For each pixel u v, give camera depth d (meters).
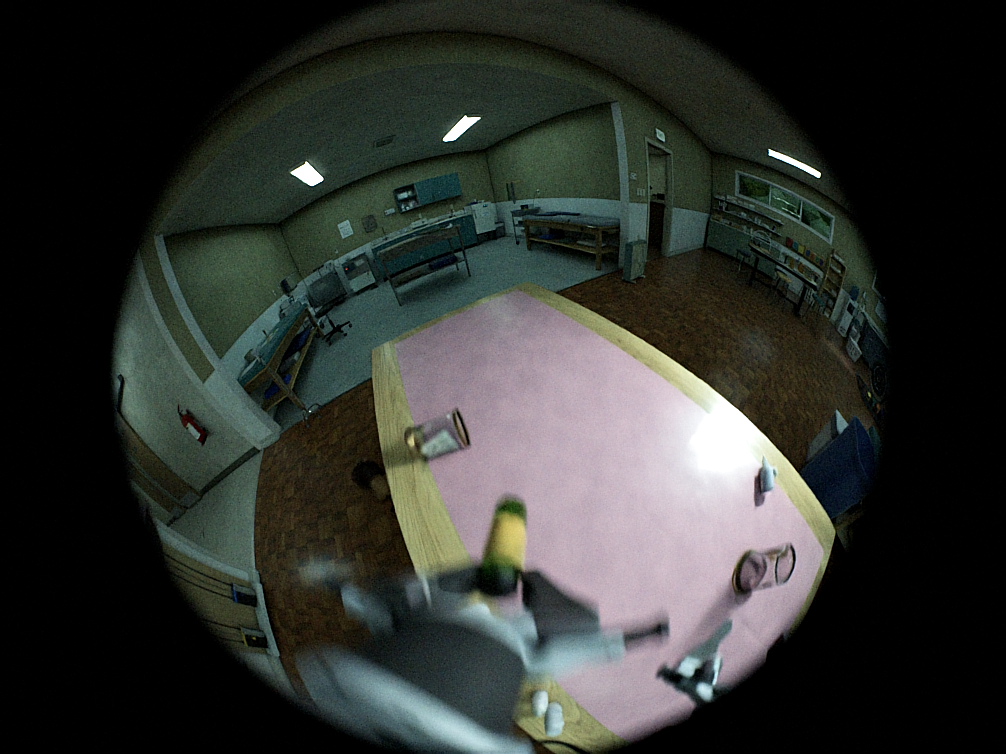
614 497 0.304
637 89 0.887
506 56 0.538
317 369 2.327
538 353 0.593
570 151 2.437
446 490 0.368
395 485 0.385
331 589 0.061
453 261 3.259
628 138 1.455
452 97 1.206
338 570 0.723
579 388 0.485
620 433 0.385
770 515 0.143
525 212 3.792
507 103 1.559
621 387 0.462
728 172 1.982
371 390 1.800
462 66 0.577
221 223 0.821
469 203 4.624
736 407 0.990
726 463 0.266
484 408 0.493
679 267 2.783
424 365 0.644
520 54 0.530
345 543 0.858
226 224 0.951
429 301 2.958
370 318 3.053
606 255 3.250
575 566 0.240
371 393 1.770
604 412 0.427
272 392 1.679
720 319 1.673
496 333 0.695
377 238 4.321
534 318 0.722
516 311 0.775
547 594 0.081
